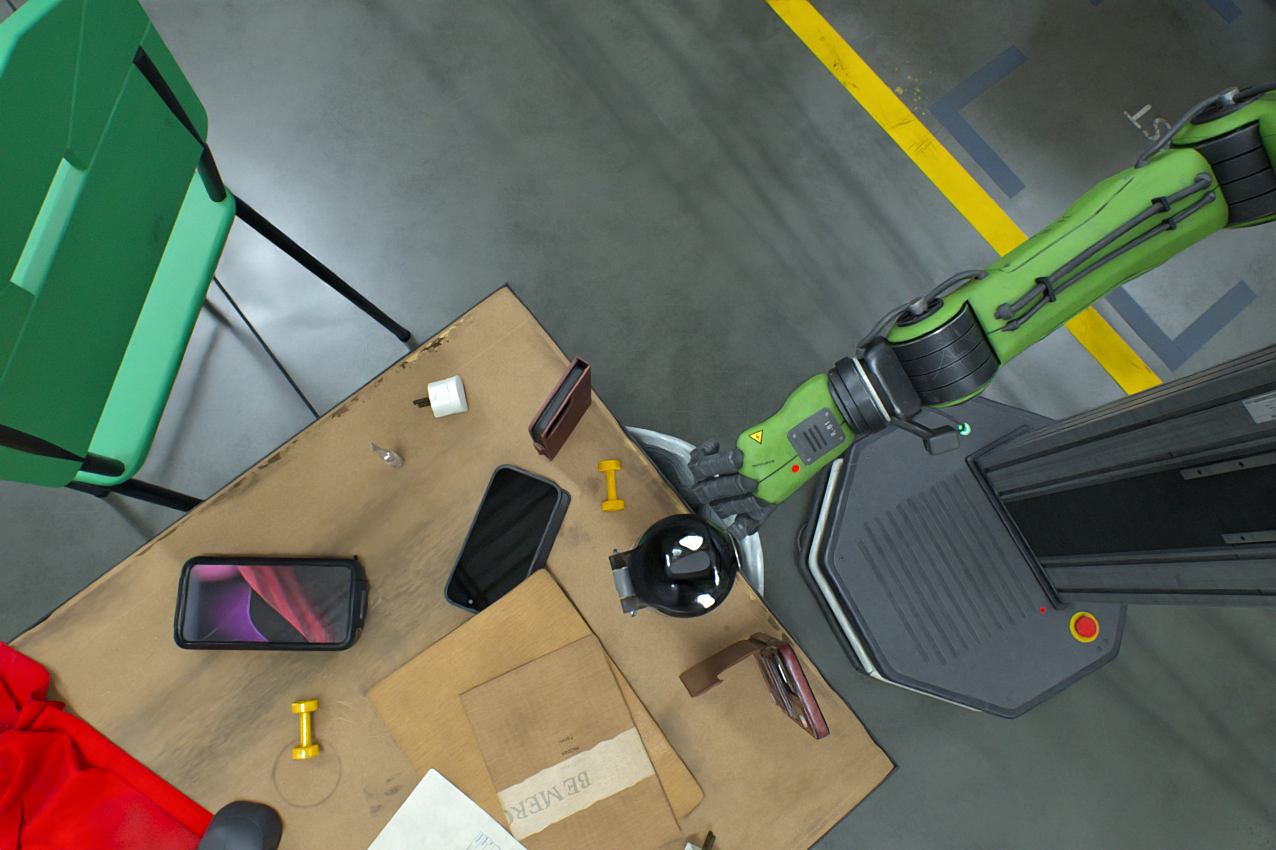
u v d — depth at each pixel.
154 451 1.566
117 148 0.696
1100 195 0.640
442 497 0.858
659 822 0.793
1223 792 1.523
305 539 0.843
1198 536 0.961
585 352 1.644
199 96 1.722
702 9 1.819
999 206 1.751
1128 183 0.635
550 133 1.740
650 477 0.871
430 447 0.869
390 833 0.789
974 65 1.820
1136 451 0.991
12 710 0.785
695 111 1.766
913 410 0.648
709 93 1.776
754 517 0.684
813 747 0.823
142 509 1.543
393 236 1.677
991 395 1.663
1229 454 0.860
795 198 1.734
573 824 0.789
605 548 0.855
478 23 1.787
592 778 0.798
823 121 1.775
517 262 1.677
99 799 0.780
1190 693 1.558
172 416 1.581
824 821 0.809
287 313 1.634
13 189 0.582
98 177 0.680
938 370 0.619
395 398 0.878
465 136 1.730
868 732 0.831
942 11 1.845
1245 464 0.843
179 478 1.557
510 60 1.772
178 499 1.043
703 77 1.784
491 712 0.806
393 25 1.777
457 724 0.808
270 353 1.615
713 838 0.775
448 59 1.766
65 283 0.674
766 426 0.651
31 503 1.536
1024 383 1.671
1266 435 0.814
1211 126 0.617
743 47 1.804
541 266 1.678
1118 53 1.843
